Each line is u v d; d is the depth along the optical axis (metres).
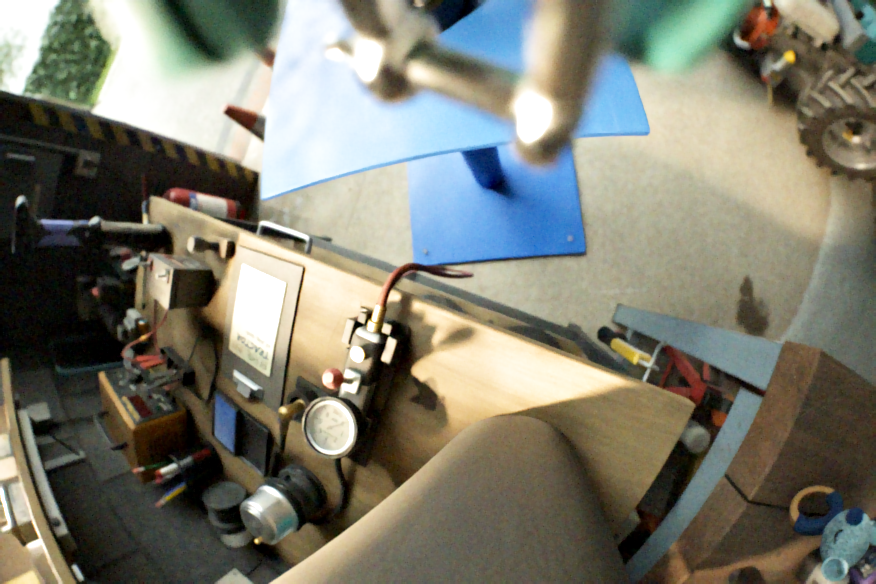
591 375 0.299
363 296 0.379
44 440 0.353
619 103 0.257
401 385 0.368
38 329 0.578
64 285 0.670
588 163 0.964
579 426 0.304
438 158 1.123
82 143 0.578
